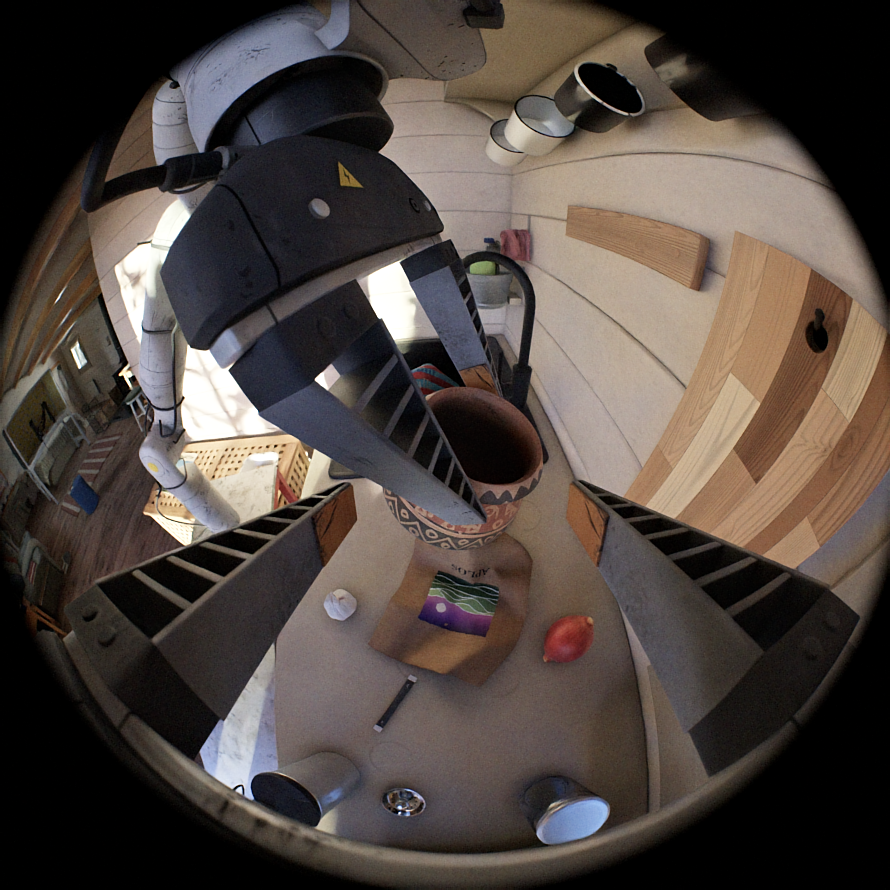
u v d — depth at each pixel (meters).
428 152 0.571
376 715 0.270
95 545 1.026
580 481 0.092
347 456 0.070
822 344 0.061
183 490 0.416
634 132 0.159
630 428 0.377
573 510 0.089
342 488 0.092
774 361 0.110
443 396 0.142
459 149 0.567
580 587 0.409
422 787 0.178
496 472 0.184
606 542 0.065
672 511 0.256
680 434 0.244
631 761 0.158
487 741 0.240
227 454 1.188
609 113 0.132
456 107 0.447
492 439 0.177
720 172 0.089
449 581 0.433
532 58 0.148
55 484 1.310
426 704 0.288
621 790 0.116
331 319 0.051
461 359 0.151
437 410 0.155
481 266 0.715
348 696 0.289
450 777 0.194
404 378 0.076
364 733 0.245
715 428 0.191
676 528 0.052
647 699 0.230
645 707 0.226
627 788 0.115
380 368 0.066
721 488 0.182
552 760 0.200
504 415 0.154
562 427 0.632
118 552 1.080
